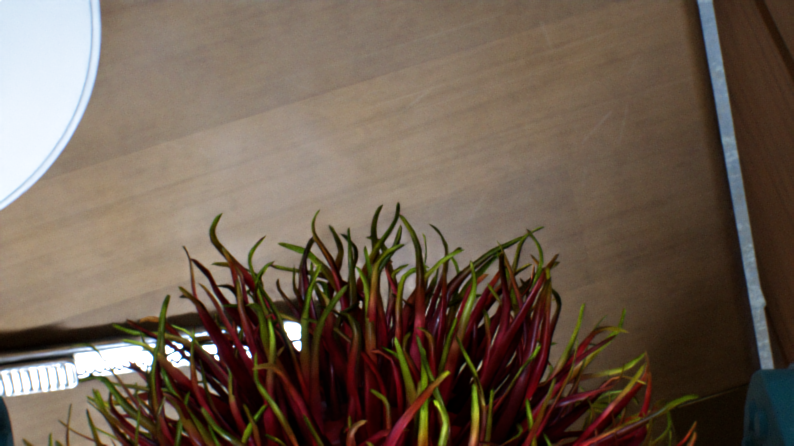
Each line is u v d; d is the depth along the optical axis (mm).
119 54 415
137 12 409
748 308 501
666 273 484
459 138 446
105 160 431
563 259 474
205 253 452
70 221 439
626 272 481
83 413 475
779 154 378
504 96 441
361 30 423
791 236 392
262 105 430
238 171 440
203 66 421
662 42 440
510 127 447
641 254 478
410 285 470
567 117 448
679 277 485
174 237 448
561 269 476
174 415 481
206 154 435
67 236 442
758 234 458
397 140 443
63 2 331
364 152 443
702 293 490
